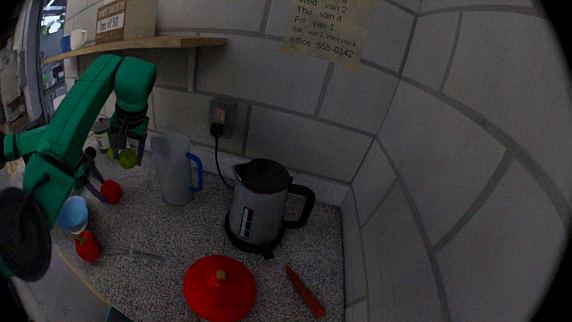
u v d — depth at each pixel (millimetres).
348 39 412
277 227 462
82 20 401
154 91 579
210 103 520
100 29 302
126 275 301
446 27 219
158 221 468
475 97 168
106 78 182
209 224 514
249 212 407
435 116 273
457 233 165
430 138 282
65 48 357
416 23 335
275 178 410
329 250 518
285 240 526
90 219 368
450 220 187
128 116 258
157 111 622
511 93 94
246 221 422
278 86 516
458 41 192
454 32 198
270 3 394
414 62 358
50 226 73
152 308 264
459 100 206
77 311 381
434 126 274
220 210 567
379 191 438
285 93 524
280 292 388
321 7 379
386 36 385
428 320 132
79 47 378
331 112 529
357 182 599
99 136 564
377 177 469
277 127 583
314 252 505
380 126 521
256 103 554
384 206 393
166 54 500
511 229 75
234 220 451
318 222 605
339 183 657
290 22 414
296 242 526
